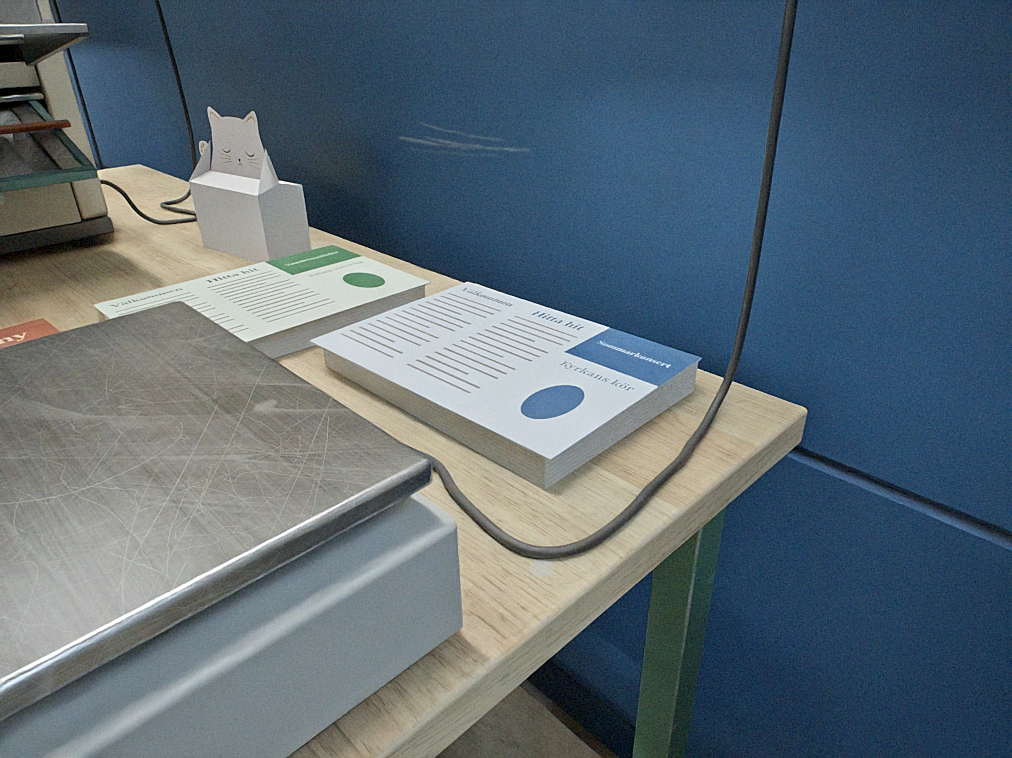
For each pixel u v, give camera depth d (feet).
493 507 1.589
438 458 1.765
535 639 1.284
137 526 0.944
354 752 1.068
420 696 1.154
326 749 1.073
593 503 1.596
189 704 0.858
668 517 1.550
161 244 3.441
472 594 1.353
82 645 0.772
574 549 1.431
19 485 1.030
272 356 2.281
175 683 0.856
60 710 0.825
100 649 0.786
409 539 1.083
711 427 1.877
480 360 2.022
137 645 0.819
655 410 1.919
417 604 1.110
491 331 2.202
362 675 1.072
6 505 0.988
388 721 1.114
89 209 3.348
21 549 0.906
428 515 1.134
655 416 1.930
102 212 3.394
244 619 0.945
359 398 2.045
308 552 1.060
